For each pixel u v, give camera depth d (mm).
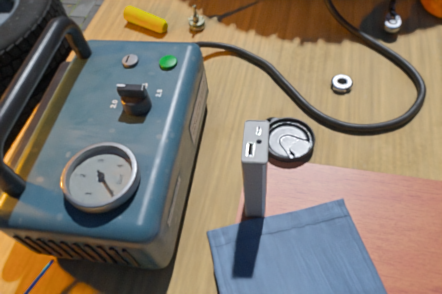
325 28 543
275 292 331
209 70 516
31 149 345
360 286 333
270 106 470
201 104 424
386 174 400
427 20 532
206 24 574
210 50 540
